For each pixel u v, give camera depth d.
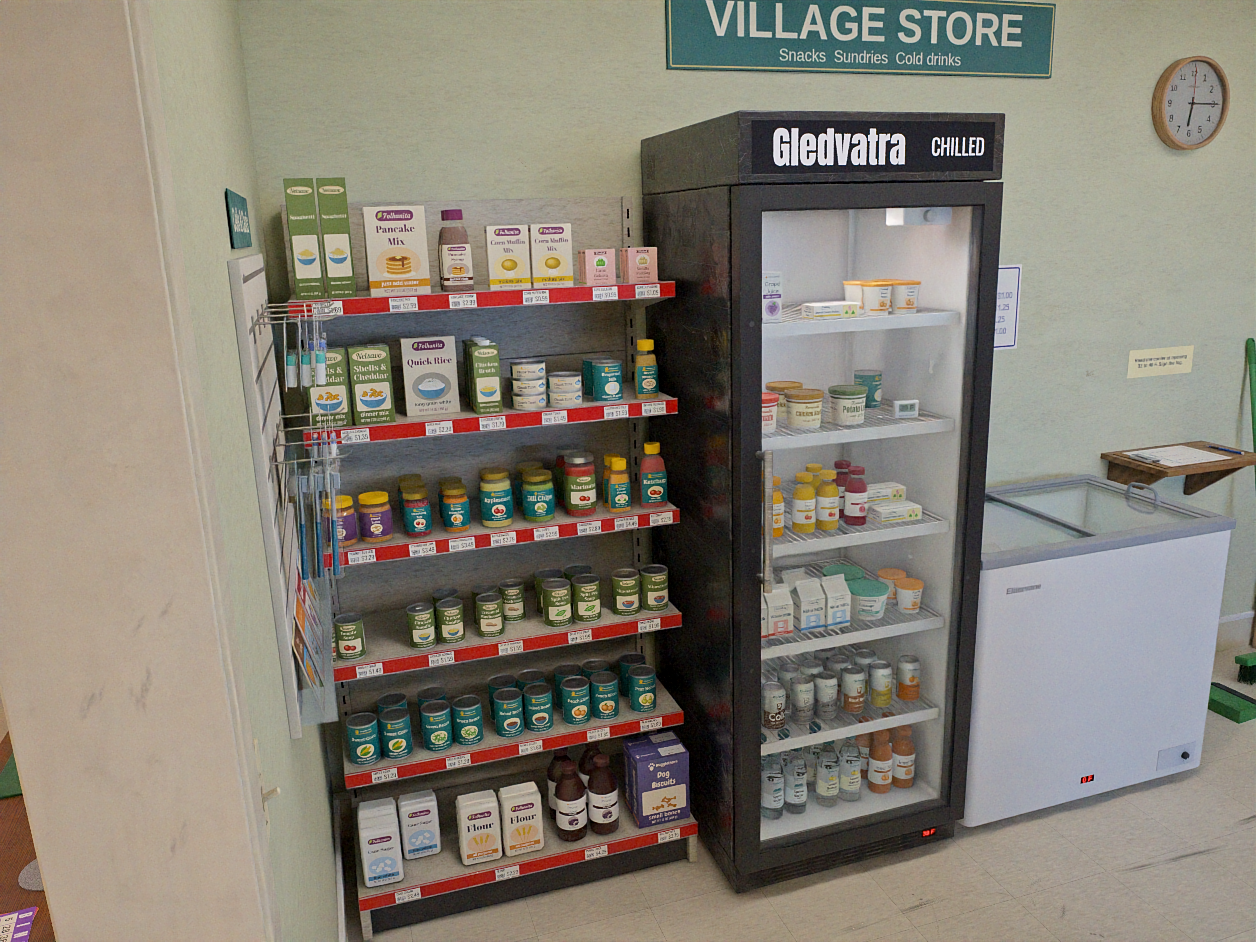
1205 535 2.747
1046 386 3.274
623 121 2.621
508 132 2.533
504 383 2.612
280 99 2.347
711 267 2.217
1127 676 2.777
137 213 0.726
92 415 0.748
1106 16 3.021
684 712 2.749
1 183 0.694
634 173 2.663
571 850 2.517
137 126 0.713
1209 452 3.357
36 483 0.746
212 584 0.817
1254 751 3.116
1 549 0.749
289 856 1.314
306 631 1.740
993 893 2.507
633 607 2.552
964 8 2.848
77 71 0.693
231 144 1.667
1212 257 3.377
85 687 0.792
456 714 2.477
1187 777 2.988
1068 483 3.217
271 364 1.843
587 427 2.715
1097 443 3.402
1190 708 2.894
